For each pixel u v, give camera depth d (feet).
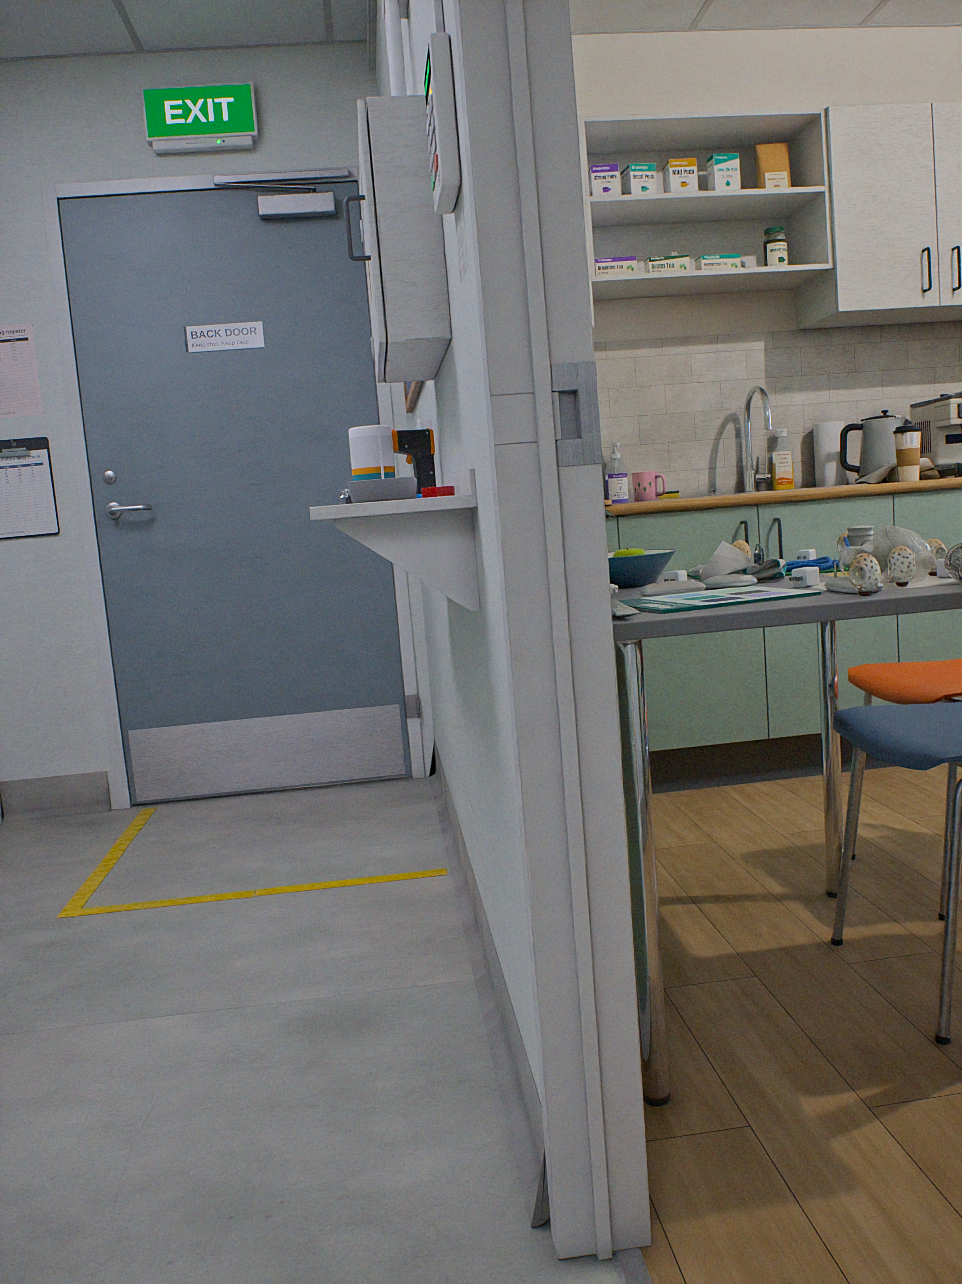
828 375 11.947
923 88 11.707
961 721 6.237
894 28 11.594
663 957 6.723
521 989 4.763
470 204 3.677
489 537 4.330
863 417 12.048
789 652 10.318
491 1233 4.242
